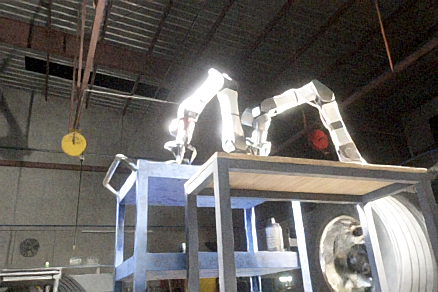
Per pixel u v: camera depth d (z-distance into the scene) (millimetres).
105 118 16399
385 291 1607
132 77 14430
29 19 11742
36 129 15151
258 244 15976
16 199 14006
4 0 11088
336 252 3092
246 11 11258
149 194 1766
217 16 11453
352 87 14627
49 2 10811
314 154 20180
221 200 1144
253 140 1725
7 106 15053
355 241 3093
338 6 11117
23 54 13292
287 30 11976
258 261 1576
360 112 15920
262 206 17824
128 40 12503
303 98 1712
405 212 2621
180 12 11328
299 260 1652
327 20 11540
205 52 13038
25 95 15467
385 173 1413
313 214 3163
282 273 10237
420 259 2438
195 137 17764
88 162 15452
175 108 16490
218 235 1126
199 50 12736
